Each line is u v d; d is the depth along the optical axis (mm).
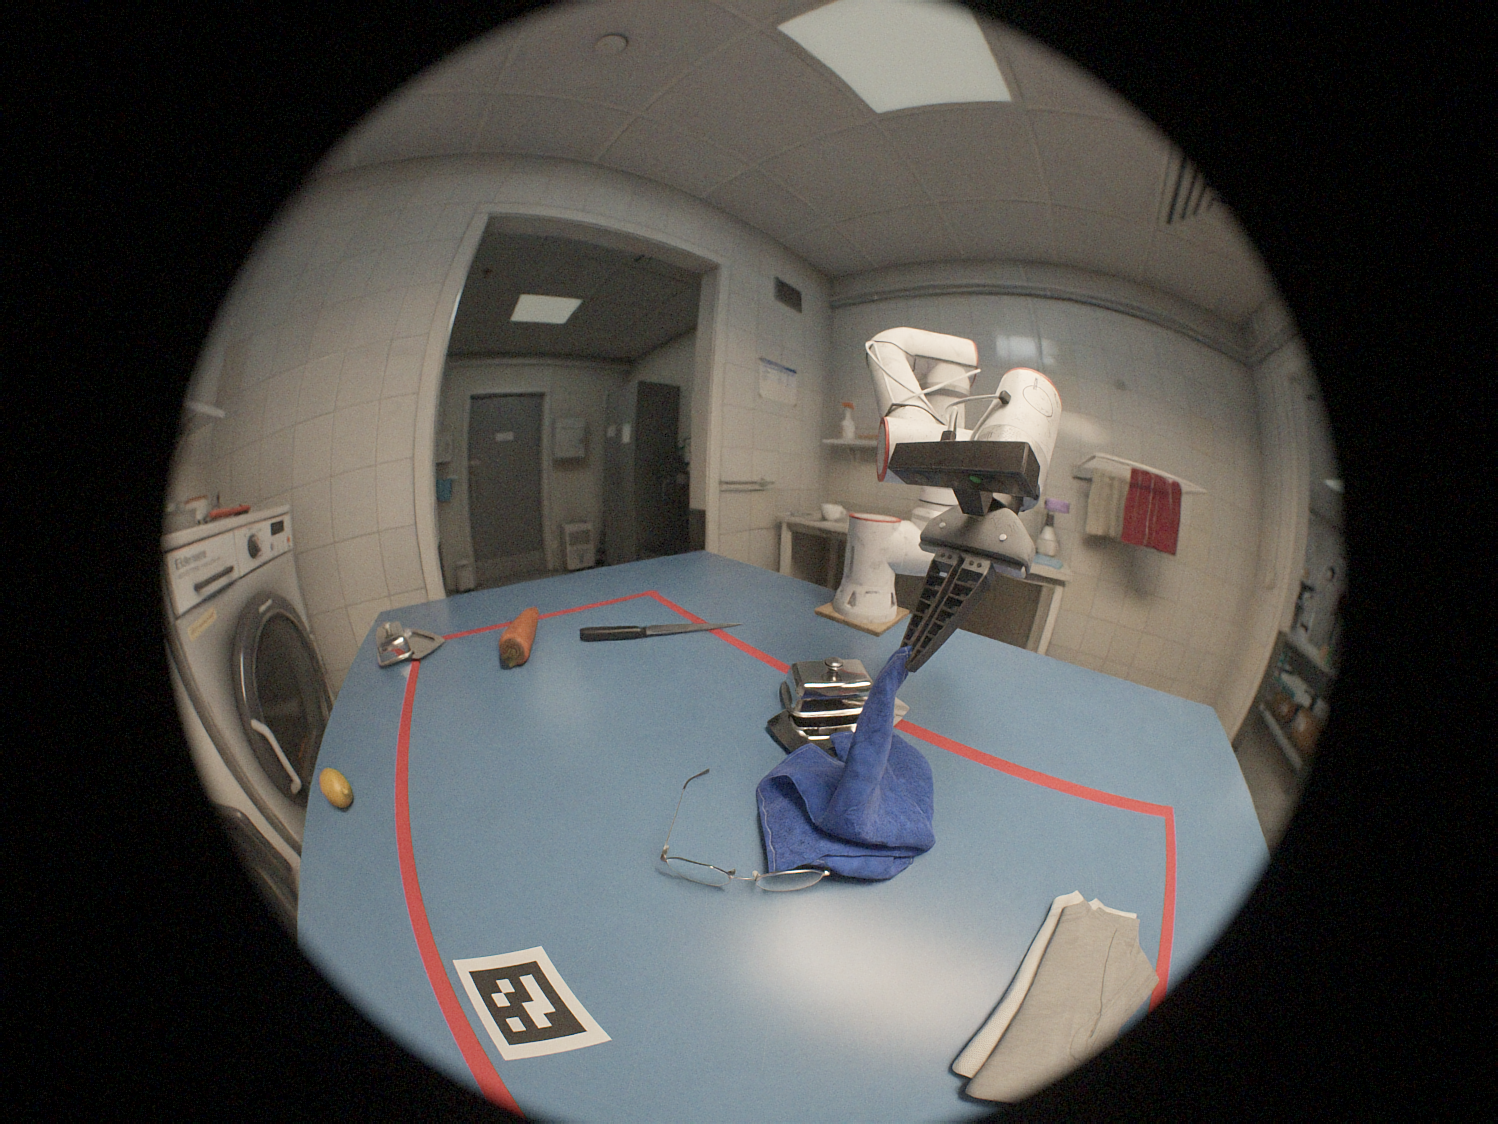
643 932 139
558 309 1968
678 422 3179
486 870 141
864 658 585
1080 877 100
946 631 222
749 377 1514
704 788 308
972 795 267
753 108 349
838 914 164
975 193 571
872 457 1940
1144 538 667
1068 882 104
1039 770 268
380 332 355
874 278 1592
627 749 351
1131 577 943
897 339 541
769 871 199
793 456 1869
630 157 574
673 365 3118
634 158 587
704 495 1502
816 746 359
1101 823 144
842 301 1751
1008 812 227
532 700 404
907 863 199
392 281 287
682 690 481
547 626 634
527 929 103
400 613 557
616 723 393
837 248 1400
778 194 944
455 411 2349
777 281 1458
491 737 311
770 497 1801
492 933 81
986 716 396
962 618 223
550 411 3186
